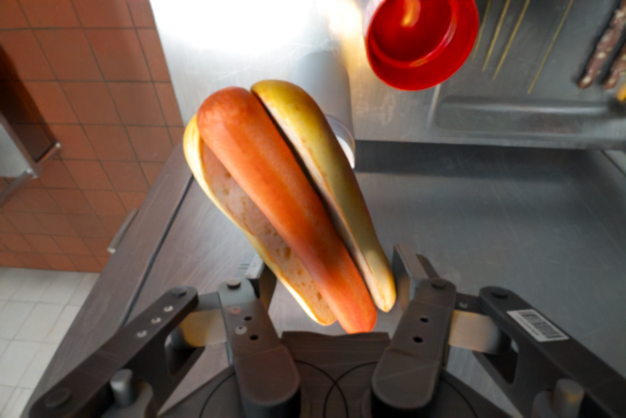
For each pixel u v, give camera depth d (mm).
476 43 340
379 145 484
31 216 1923
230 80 391
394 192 410
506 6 314
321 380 78
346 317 146
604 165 451
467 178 430
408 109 403
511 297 107
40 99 1378
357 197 118
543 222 374
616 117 378
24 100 1387
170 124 1428
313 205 113
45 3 1115
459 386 75
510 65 357
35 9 1130
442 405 70
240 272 143
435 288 114
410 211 386
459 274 324
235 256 340
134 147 1528
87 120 1438
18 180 1320
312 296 153
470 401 70
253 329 88
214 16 343
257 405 63
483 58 354
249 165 92
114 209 1834
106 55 1233
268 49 363
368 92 391
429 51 302
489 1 312
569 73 358
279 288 313
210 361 264
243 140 86
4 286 2224
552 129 367
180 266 331
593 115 380
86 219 1909
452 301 106
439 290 113
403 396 63
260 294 131
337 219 130
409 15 324
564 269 327
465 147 481
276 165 96
